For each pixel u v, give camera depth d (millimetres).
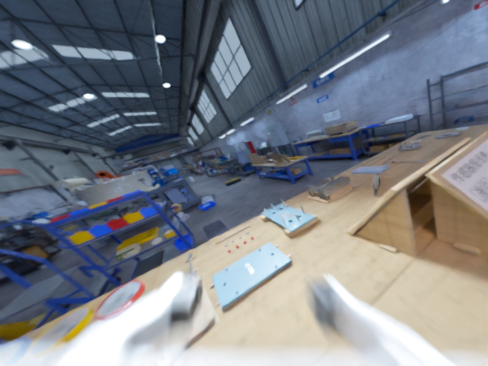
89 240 1317
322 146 4872
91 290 1519
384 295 375
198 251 786
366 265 458
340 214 727
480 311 303
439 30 2149
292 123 5315
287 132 5772
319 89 3922
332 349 314
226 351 363
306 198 988
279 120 5740
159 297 68
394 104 2961
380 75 2883
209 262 681
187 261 729
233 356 351
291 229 666
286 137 5886
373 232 511
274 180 3957
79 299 1360
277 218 786
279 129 5718
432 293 351
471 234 397
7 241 2829
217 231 2240
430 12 2125
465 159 421
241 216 2546
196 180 8420
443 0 1794
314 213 799
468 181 383
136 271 1738
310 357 313
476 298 322
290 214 785
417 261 426
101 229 1362
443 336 287
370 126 3087
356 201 789
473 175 397
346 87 3428
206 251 766
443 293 346
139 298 603
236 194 3789
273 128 5815
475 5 1867
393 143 3063
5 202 7174
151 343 60
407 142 1466
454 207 393
